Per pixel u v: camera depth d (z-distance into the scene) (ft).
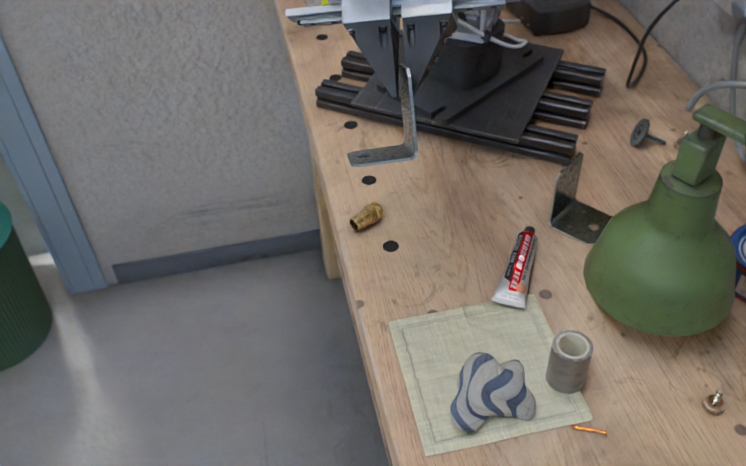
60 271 6.530
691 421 2.268
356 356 6.135
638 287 2.270
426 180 3.098
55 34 5.132
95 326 6.465
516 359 2.447
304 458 5.508
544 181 3.065
